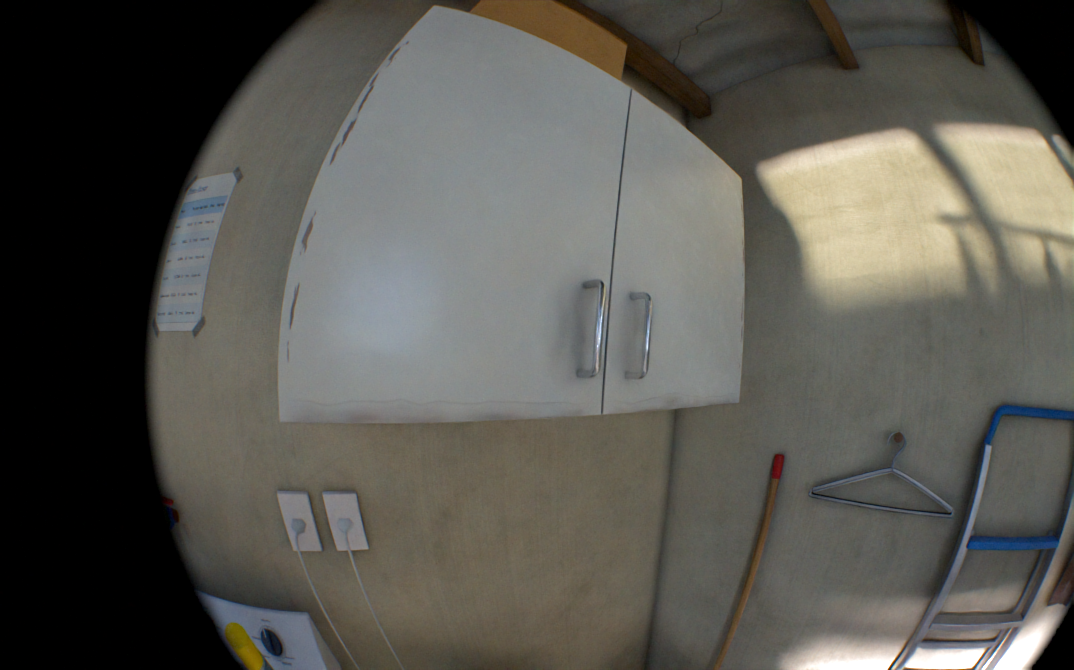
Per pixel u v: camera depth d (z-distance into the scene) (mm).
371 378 238
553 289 381
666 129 506
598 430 839
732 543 894
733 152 904
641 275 486
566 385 405
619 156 433
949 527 460
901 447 592
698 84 916
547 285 375
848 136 630
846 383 704
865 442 661
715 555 929
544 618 725
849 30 431
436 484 542
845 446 697
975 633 265
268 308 272
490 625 604
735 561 880
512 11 256
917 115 444
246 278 219
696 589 964
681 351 567
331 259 192
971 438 454
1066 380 212
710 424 972
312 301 184
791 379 808
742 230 721
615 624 933
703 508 973
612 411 463
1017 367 357
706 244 608
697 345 601
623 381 474
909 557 524
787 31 531
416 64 185
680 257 551
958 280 477
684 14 550
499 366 340
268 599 180
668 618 1033
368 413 236
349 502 395
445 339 293
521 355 358
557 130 351
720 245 647
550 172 356
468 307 308
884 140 553
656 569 1068
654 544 1044
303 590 272
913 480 534
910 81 407
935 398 536
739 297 713
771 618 767
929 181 486
